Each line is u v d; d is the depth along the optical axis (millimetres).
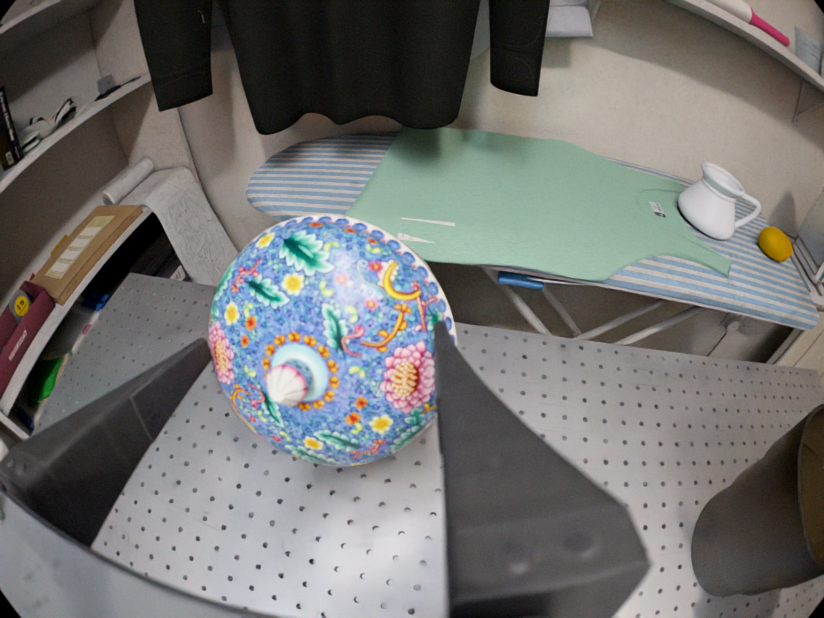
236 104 812
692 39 458
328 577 281
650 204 559
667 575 249
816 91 353
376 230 154
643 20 476
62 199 727
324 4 388
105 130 820
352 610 259
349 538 309
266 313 141
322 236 142
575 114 679
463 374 99
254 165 951
